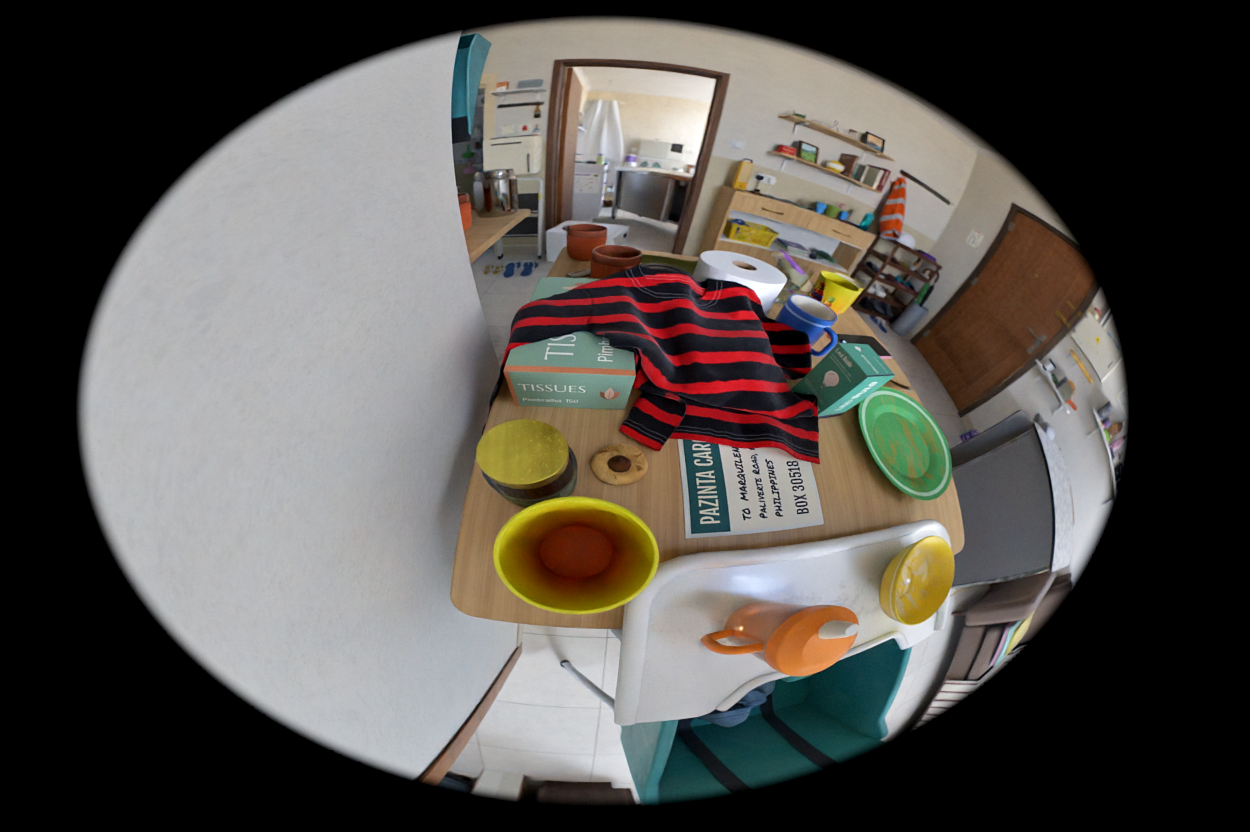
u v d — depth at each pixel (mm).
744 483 297
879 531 222
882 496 289
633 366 290
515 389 307
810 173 1106
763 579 207
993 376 1059
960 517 258
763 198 1218
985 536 291
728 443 321
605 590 161
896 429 354
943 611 135
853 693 121
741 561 208
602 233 511
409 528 223
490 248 2175
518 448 203
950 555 161
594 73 993
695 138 2612
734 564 208
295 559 92
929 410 1391
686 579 209
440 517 288
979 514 348
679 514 276
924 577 174
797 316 373
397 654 137
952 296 1302
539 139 1038
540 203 1594
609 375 282
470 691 228
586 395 317
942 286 1377
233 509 64
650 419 326
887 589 159
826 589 195
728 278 367
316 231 84
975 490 398
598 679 571
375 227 125
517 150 1053
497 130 974
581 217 2665
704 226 1763
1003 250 566
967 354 1294
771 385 343
